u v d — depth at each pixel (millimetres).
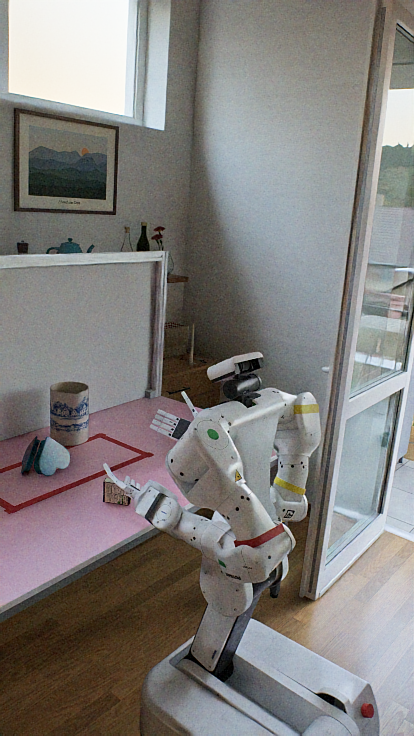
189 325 3768
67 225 2957
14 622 2366
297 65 2987
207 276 3607
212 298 3609
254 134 3224
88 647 2265
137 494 1584
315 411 1661
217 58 3296
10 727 1875
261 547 1243
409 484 3894
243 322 3486
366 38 2732
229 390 1463
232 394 1459
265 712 1562
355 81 2804
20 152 2648
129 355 2729
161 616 2475
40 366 2326
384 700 2095
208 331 3673
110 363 2640
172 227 3545
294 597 2660
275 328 3346
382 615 2569
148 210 3363
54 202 2851
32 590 1406
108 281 2523
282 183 3162
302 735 1537
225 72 3278
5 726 1877
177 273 3671
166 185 3428
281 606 2592
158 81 3283
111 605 2520
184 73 3335
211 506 1270
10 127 2597
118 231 3225
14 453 2147
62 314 2360
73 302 2392
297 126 3047
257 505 1264
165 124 3313
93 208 3042
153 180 3340
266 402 1530
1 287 2106
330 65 2872
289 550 1297
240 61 3202
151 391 2858
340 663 2269
